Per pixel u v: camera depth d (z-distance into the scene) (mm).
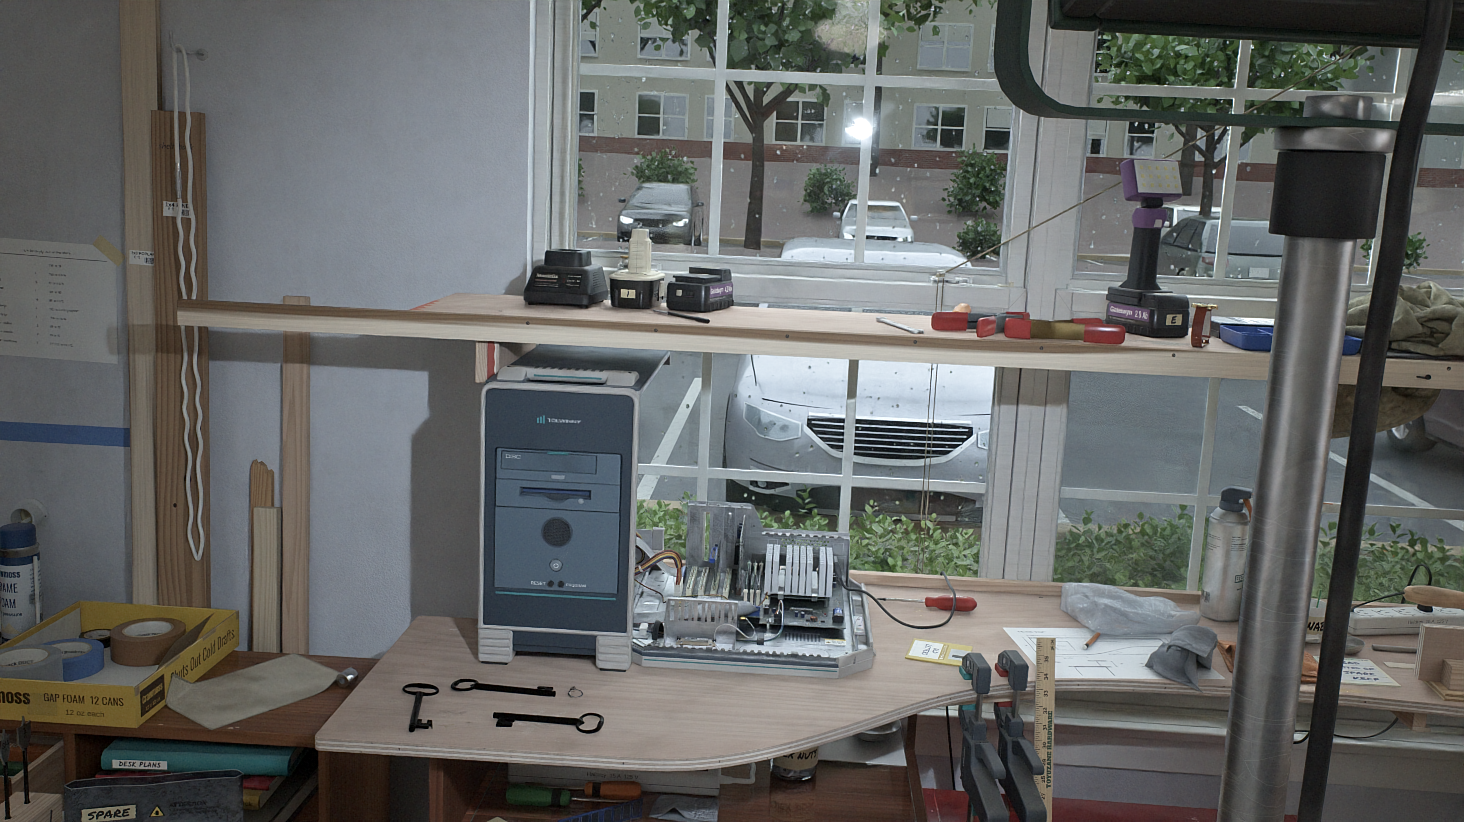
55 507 2516
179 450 2409
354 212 2383
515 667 1935
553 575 1920
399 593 2507
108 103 2374
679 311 2138
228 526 2503
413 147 2356
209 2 2332
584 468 1889
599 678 1907
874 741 2153
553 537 1911
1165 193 2076
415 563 2494
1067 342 1951
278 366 2442
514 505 1905
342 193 2378
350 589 2511
